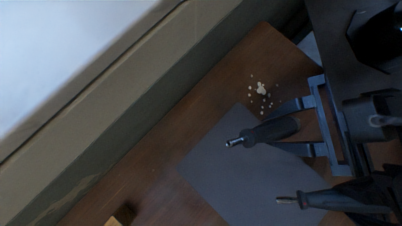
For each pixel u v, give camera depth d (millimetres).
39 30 157
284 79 516
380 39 456
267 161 470
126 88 229
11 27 158
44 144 181
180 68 322
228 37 415
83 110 191
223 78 516
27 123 148
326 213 448
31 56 152
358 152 447
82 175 332
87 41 155
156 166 469
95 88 179
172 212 448
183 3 197
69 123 188
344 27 508
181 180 463
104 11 161
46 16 160
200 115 495
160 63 251
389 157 474
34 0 163
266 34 543
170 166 469
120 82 207
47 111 156
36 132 170
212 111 497
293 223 442
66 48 154
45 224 377
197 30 265
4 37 156
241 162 470
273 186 458
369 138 174
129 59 189
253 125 488
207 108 499
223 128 487
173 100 451
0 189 179
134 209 449
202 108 499
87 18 160
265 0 425
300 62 526
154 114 410
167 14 194
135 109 299
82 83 164
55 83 148
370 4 522
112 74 185
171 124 490
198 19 242
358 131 179
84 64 152
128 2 163
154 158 473
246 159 471
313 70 521
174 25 207
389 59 479
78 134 218
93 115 214
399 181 212
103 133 269
